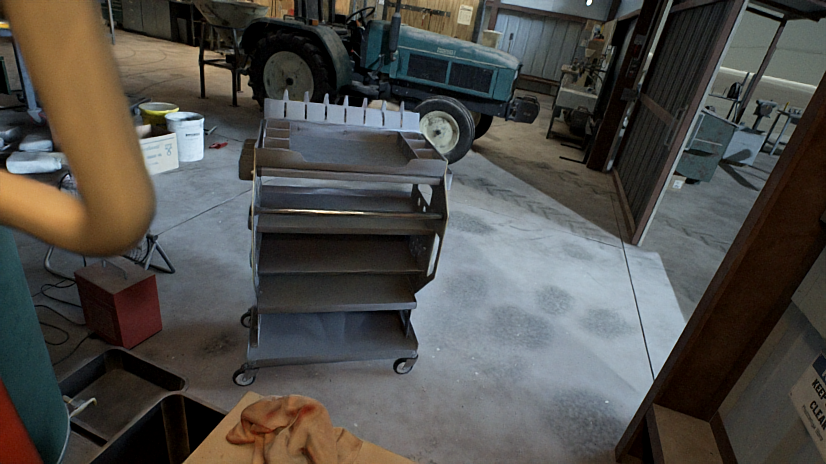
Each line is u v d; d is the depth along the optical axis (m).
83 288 1.730
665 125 3.833
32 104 3.780
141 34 9.817
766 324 1.354
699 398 1.556
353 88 4.816
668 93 4.000
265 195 1.755
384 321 2.078
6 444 0.192
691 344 1.424
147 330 1.847
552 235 3.555
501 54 4.417
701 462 1.347
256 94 4.909
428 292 2.561
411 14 7.145
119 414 1.552
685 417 1.509
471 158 5.123
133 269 1.791
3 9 0.066
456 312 2.431
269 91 4.897
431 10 6.976
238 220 2.955
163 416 1.094
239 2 5.789
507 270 2.934
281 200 1.737
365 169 1.474
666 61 4.428
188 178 3.419
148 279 1.768
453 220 3.507
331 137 1.750
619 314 2.670
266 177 3.678
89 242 0.096
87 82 0.074
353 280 1.941
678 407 1.597
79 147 0.079
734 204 5.227
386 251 1.920
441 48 4.502
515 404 1.902
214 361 1.846
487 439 1.719
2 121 3.872
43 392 0.984
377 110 1.807
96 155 0.080
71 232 0.099
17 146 3.446
